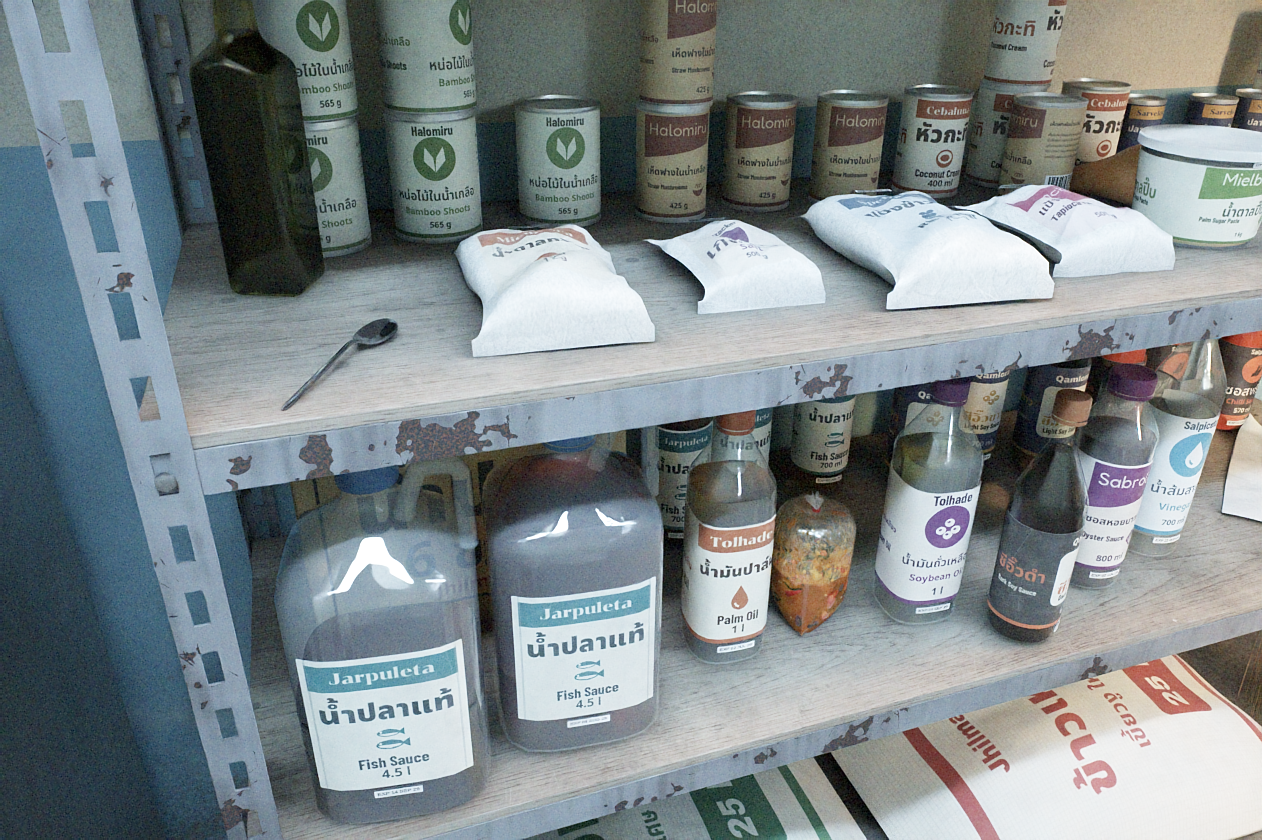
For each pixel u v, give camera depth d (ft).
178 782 4.123
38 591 2.844
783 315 2.463
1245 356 4.397
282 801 2.605
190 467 1.874
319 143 2.695
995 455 4.357
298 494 2.831
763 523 2.877
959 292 2.504
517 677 2.626
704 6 2.924
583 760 2.745
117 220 1.641
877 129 3.295
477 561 3.173
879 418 4.558
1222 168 2.875
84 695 3.137
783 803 4.142
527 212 3.149
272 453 1.929
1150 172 3.040
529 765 2.727
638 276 2.719
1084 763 4.291
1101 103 3.596
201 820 4.253
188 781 4.138
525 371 2.138
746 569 2.934
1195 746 4.429
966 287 2.502
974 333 2.418
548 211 3.106
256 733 2.200
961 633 3.258
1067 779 4.242
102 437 3.378
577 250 2.348
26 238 3.029
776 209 3.359
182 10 2.902
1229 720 4.623
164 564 1.944
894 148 3.942
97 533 3.523
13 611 2.620
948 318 2.459
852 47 3.685
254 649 3.144
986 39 3.864
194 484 1.891
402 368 2.144
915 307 2.497
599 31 3.341
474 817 2.573
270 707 2.914
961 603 3.403
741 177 3.309
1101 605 3.402
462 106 2.833
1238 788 4.380
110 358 1.735
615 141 3.532
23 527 2.798
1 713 2.434
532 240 2.481
